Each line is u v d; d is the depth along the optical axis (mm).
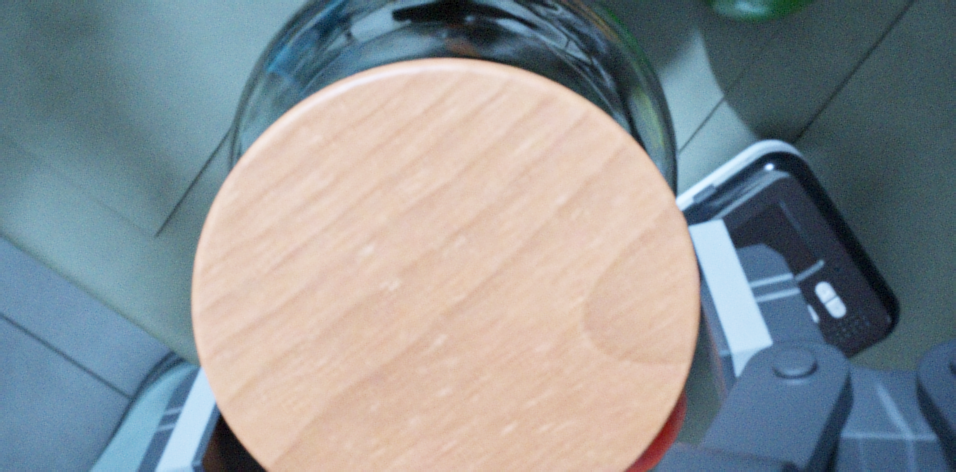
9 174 404
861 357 423
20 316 992
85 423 1022
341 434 149
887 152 400
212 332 144
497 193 139
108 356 1003
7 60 391
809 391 118
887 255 411
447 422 148
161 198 405
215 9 385
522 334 145
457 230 140
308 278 142
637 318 144
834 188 404
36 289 985
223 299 143
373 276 142
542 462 150
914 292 416
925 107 396
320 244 141
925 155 401
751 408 118
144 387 984
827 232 379
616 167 138
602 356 146
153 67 391
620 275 142
